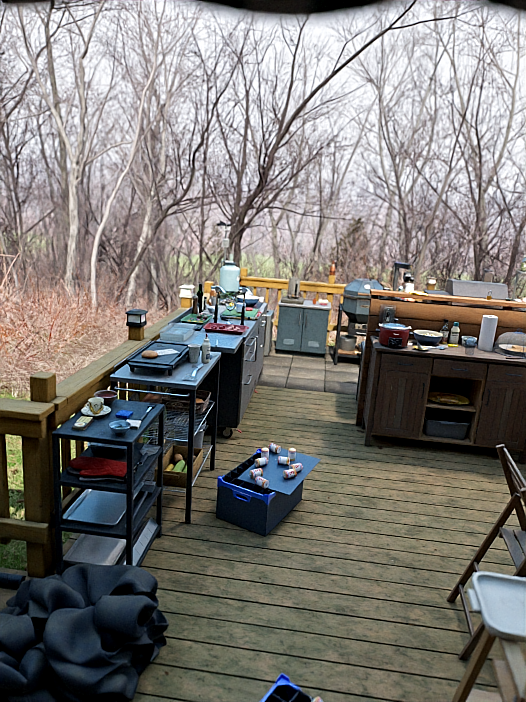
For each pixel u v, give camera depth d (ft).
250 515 10.377
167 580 8.926
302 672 7.326
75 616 6.902
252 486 10.474
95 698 6.423
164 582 8.874
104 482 8.267
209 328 13.726
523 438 14.111
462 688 5.563
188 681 7.061
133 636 6.735
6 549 11.202
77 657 6.543
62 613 6.894
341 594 8.909
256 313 16.748
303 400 18.010
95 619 6.818
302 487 11.624
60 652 6.468
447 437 14.584
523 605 5.215
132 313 12.210
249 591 8.807
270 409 16.982
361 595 8.902
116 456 9.135
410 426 14.408
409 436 14.461
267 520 10.267
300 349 23.429
